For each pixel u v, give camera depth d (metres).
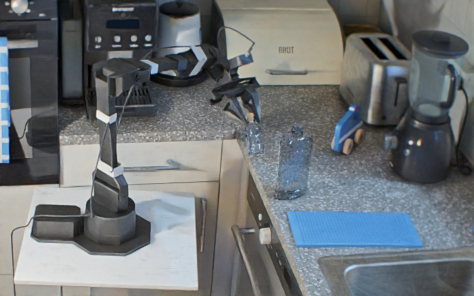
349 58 2.806
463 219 2.350
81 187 2.782
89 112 2.704
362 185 2.475
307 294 2.092
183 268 2.399
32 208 2.612
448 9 2.676
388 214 2.351
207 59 2.472
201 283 3.009
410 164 2.466
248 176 2.759
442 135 2.428
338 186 2.467
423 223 2.330
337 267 2.163
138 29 2.610
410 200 2.419
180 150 2.757
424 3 2.843
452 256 2.208
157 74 2.952
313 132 2.713
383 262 2.183
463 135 2.642
